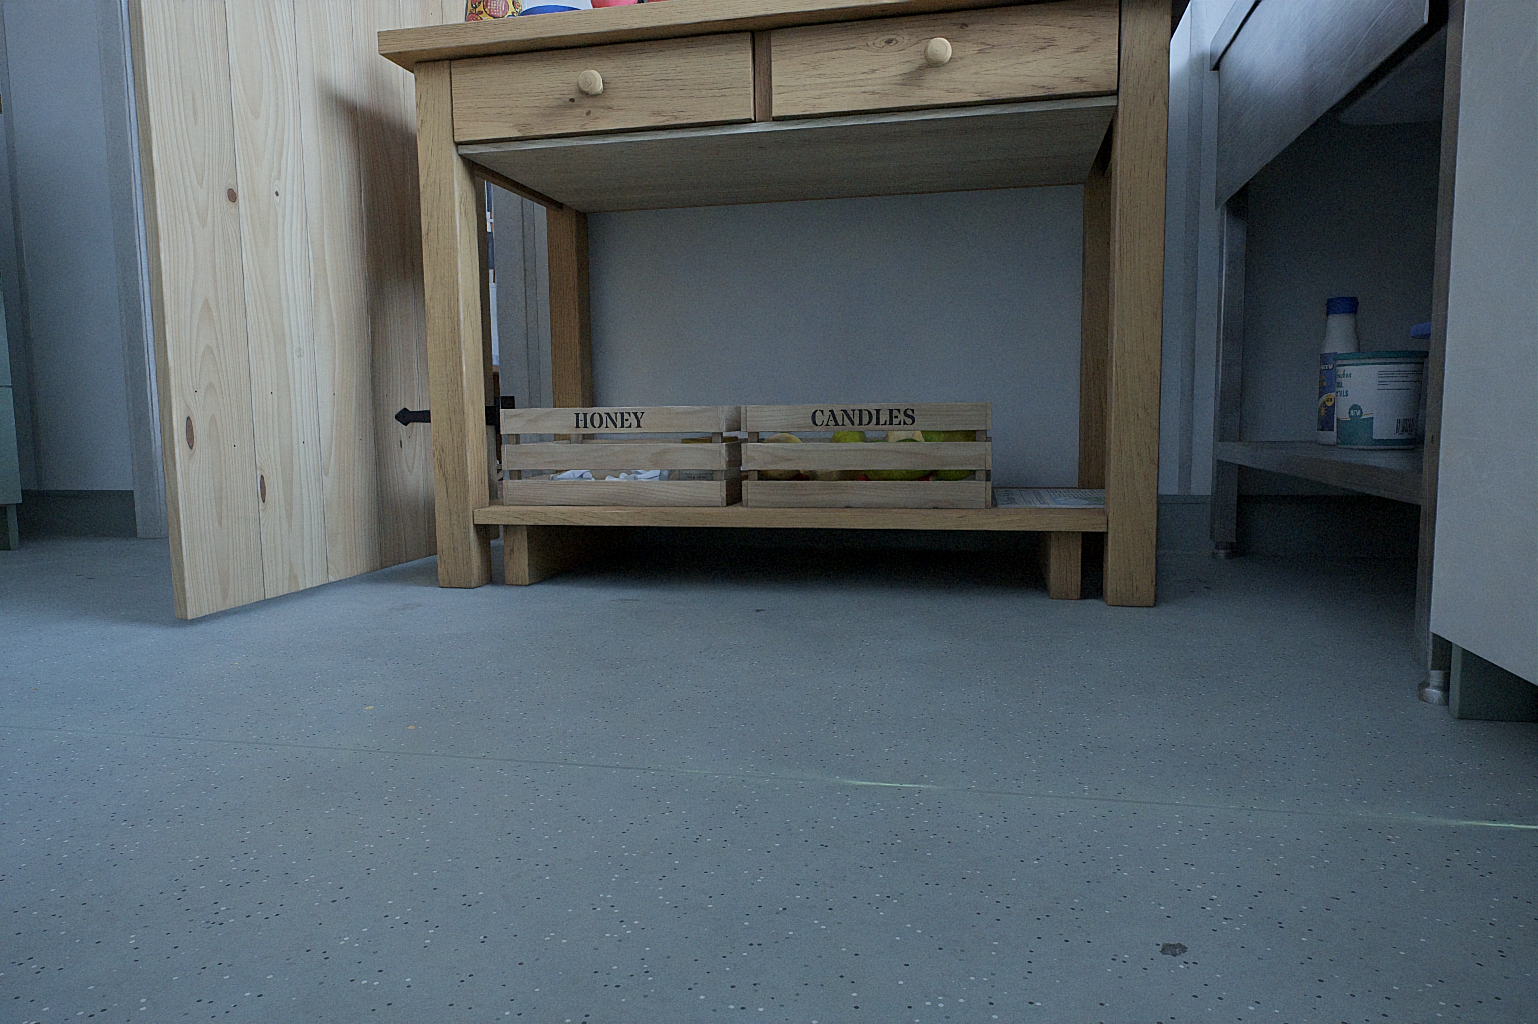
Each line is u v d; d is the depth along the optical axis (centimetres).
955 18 128.7
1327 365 147.5
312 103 147.3
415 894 55.5
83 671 105.7
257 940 50.8
